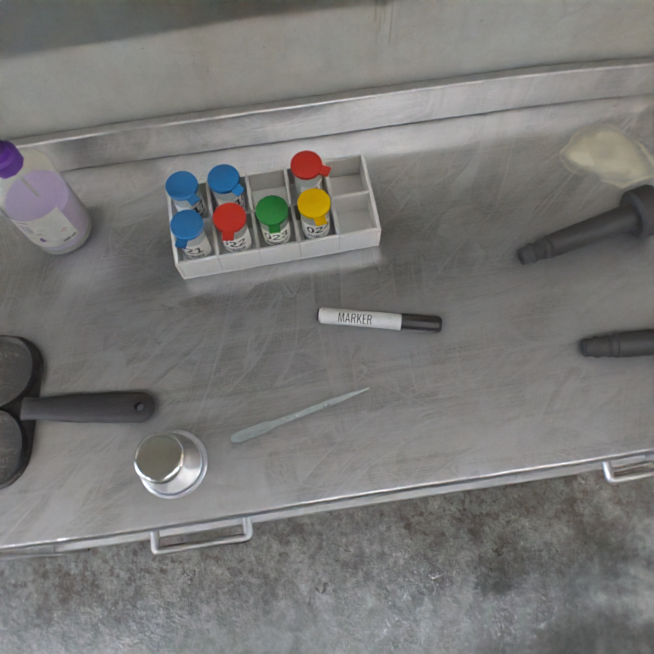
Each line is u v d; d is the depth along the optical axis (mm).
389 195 737
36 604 1433
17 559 1466
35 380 669
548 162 746
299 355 676
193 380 669
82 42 594
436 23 641
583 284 695
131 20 579
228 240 637
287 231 677
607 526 1461
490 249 711
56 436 653
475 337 678
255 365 673
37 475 641
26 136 709
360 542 1463
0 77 616
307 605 1422
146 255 719
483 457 636
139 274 711
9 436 651
